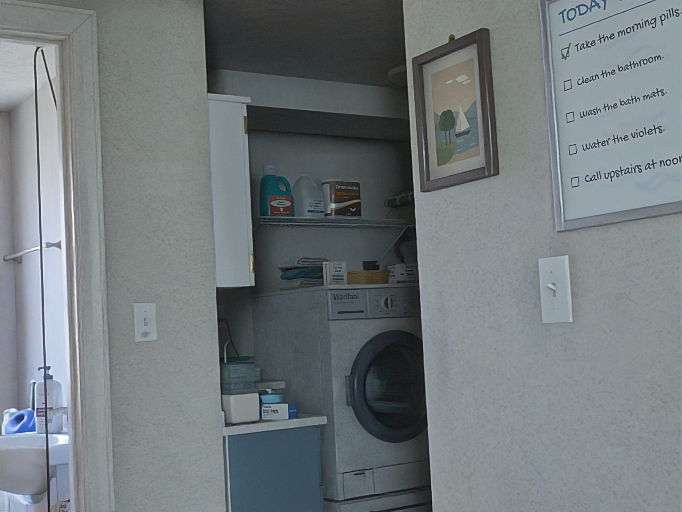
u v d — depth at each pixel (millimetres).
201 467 3048
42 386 3710
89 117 2931
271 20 3492
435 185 1980
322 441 4567
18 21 2841
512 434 1830
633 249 1593
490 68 1862
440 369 2003
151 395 2979
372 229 5753
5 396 4535
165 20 3110
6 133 4639
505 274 1842
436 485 2016
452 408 1972
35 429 3888
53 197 4108
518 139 1810
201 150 3140
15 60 3815
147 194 3027
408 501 4669
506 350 1841
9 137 4646
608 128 1625
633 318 1594
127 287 2966
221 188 3181
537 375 1775
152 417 2975
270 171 5157
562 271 1715
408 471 4686
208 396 3081
